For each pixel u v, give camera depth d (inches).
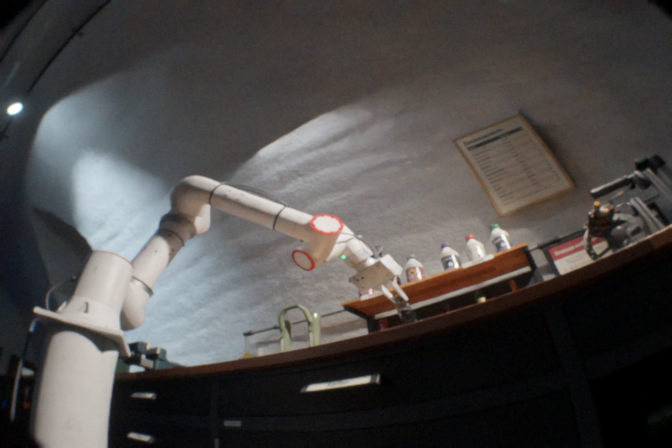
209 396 28.43
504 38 54.09
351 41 63.76
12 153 95.11
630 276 17.11
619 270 17.46
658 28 40.05
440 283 45.43
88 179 95.40
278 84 70.70
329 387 21.82
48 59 71.16
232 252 75.80
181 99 77.76
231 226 76.91
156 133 83.16
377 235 62.20
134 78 77.53
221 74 73.35
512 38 53.53
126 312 27.41
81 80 78.41
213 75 73.78
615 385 26.83
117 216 94.18
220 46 70.51
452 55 58.65
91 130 87.25
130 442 28.42
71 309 20.29
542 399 15.34
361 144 66.01
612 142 46.27
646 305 15.26
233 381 28.42
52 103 82.67
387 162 63.89
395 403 20.07
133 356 37.12
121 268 25.88
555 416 14.06
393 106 63.41
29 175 101.40
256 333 67.57
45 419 12.69
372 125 65.20
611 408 25.01
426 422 17.98
